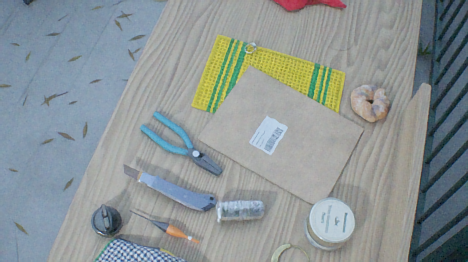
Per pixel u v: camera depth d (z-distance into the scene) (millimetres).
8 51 2173
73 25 2274
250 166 1131
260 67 1256
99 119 2077
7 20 2248
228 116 1179
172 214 1066
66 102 2093
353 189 1140
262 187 1117
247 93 1213
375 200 1134
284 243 1066
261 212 1058
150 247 1014
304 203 1112
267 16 1336
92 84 2147
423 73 2390
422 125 1093
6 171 1924
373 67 1304
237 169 1130
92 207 1050
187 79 1219
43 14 2285
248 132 1167
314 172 1143
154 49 1247
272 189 1118
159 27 1279
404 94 1277
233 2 1345
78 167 1972
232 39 1285
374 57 1319
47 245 1817
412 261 1785
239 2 1347
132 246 995
